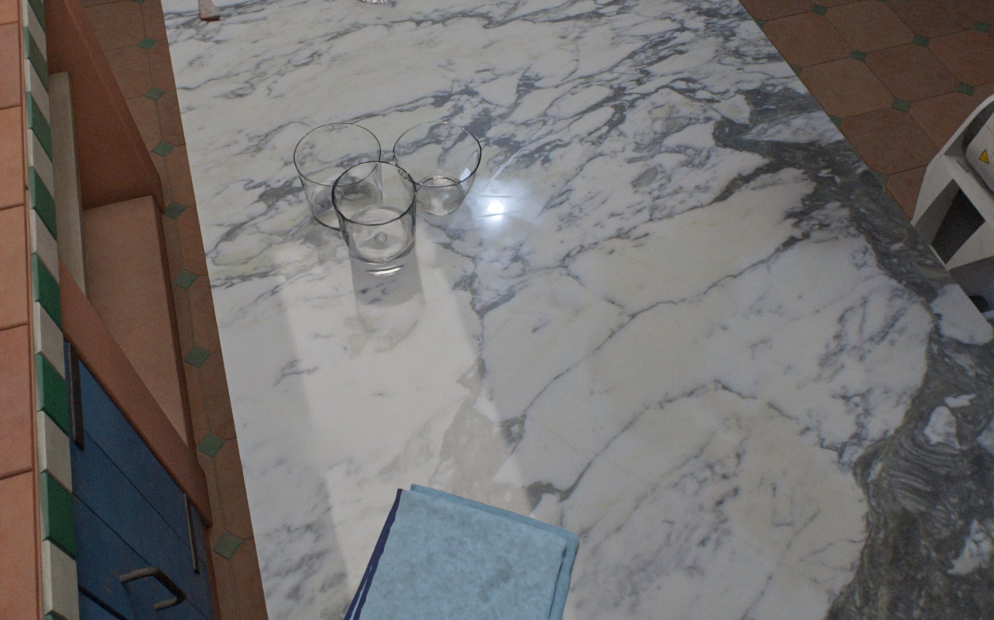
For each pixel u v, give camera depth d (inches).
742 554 28.36
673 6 44.88
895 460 30.43
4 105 36.57
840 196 37.55
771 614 27.28
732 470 30.06
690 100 40.81
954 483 29.99
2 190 33.86
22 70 38.31
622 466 30.05
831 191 37.70
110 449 39.50
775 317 33.81
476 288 34.25
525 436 30.61
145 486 43.89
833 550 28.52
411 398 31.37
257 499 29.03
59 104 57.72
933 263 35.55
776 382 32.13
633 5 44.85
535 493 29.40
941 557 28.47
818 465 30.25
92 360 39.84
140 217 69.88
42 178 36.01
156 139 78.69
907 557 28.44
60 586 26.32
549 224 36.24
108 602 33.77
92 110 62.92
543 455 30.21
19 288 31.26
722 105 40.67
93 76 60.68
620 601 27.40
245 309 33.41
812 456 30.44
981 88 85.49
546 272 34.79
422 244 35.46
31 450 27.69
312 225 35.89
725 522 28.98
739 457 30.35
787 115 40.39
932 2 93.29
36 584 25.32
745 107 40.63
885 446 30.73
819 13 91.69
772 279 34.87
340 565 27.83
